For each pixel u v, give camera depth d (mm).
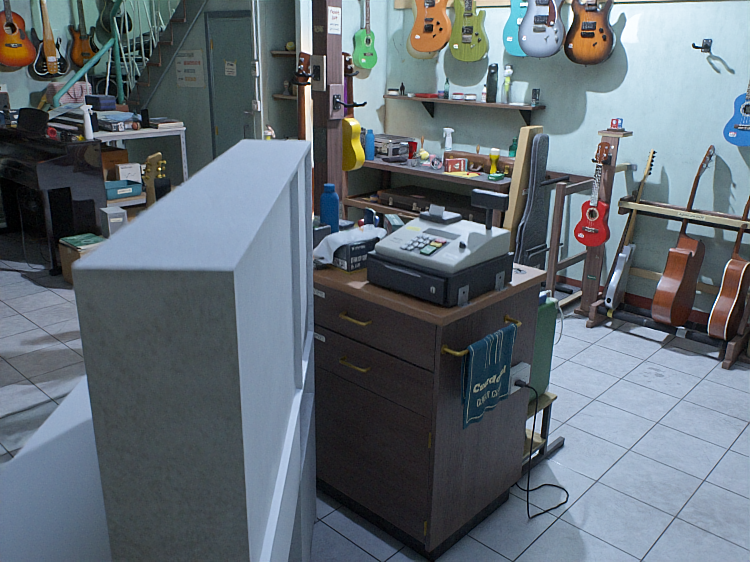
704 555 2257
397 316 1982
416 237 2066
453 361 1961
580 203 4470
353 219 5484
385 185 5571
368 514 2378
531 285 2179
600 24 3979
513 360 2237
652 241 4197
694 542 2316
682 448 2866
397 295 1998
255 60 5054
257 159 1623
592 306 4073
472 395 1963
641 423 3053
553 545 2290
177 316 848
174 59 5790
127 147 6718
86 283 832
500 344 2014
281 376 1462
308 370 2190
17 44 6376
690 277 3815
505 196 1997
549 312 2510
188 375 876
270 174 1438
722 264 3944
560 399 3250
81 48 6901
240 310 969
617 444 2886
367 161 4953
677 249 3750
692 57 3799
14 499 1332
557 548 2277
